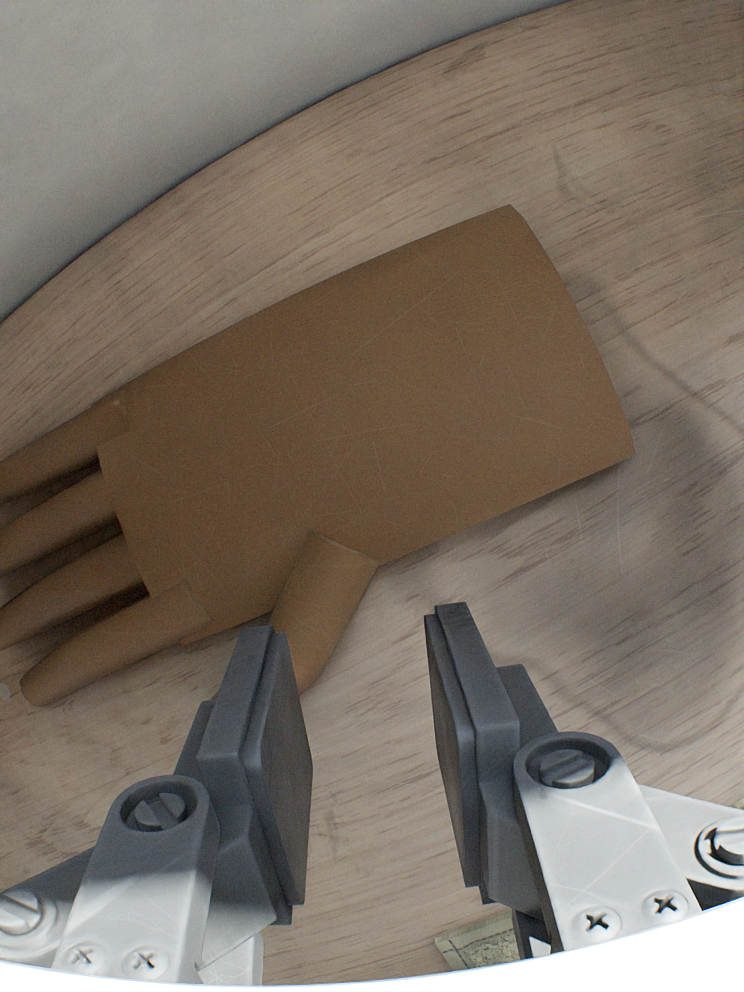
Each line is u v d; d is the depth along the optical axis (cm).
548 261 18.0
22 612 20.6
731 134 18.6
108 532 22.0
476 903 20.6
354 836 21.1
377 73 20.8
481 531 20.3
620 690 19.8
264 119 20.7
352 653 20.9
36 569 22.5
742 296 18.9
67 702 22.5
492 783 6.9
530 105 19.6
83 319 22.1
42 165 16.5
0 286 21.0
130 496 19.8
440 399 18.4
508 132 19.8
